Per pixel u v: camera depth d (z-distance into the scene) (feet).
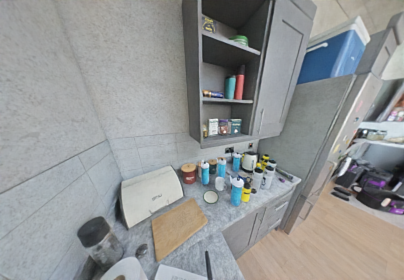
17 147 0.860
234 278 1.282
